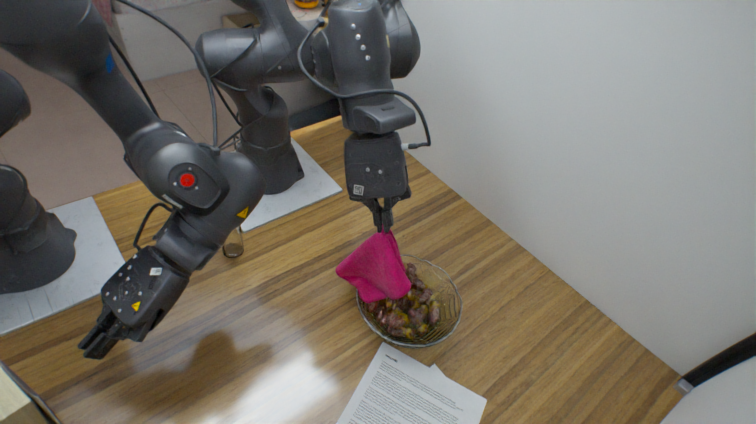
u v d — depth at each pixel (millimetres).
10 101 738
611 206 895
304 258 1023
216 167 659
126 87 657
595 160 885
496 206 1138
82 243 980
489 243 1116
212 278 961
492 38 967
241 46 891
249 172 694
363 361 866
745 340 793
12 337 838
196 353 844
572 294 1033
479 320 958
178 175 621
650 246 865
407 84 1233
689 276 832
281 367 841
